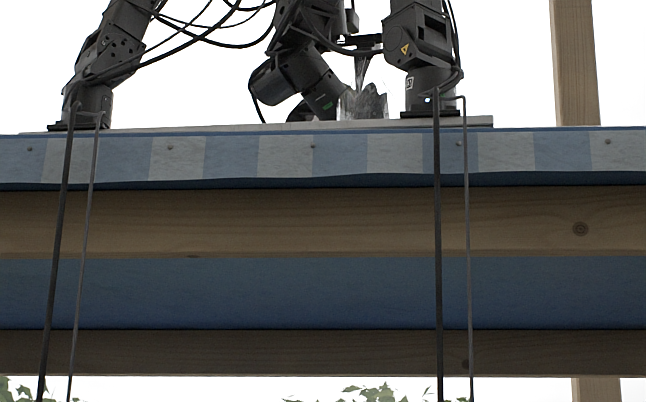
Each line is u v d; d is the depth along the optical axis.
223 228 1.246
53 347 1.877
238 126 1.273
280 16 1.529
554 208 1.226
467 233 1.114
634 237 1.207
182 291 1.663
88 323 1.852
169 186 1.265
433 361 1.820
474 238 1.220
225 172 1.190
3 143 1.228
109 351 1.867
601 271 1.532
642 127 1.180
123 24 1.379
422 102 1.255
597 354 1.804
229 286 1.634
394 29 1.307
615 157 1.165
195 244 1.242
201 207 1.258
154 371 1.849
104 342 1.874
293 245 1.233
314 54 1.502
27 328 1.892
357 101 1.568
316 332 1.853
